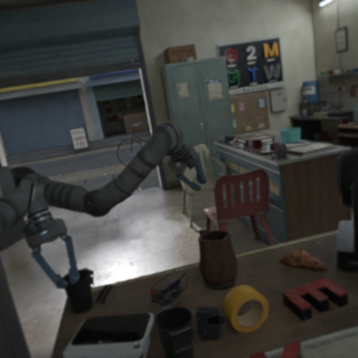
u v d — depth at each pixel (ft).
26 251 12.787
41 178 4.080
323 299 3.011
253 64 18.081
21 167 4.226
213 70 16.211
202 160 13.801
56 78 16.248
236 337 2.900
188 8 17.021
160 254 10.702
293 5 17.940
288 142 10.489
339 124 15.109
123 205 16.781
